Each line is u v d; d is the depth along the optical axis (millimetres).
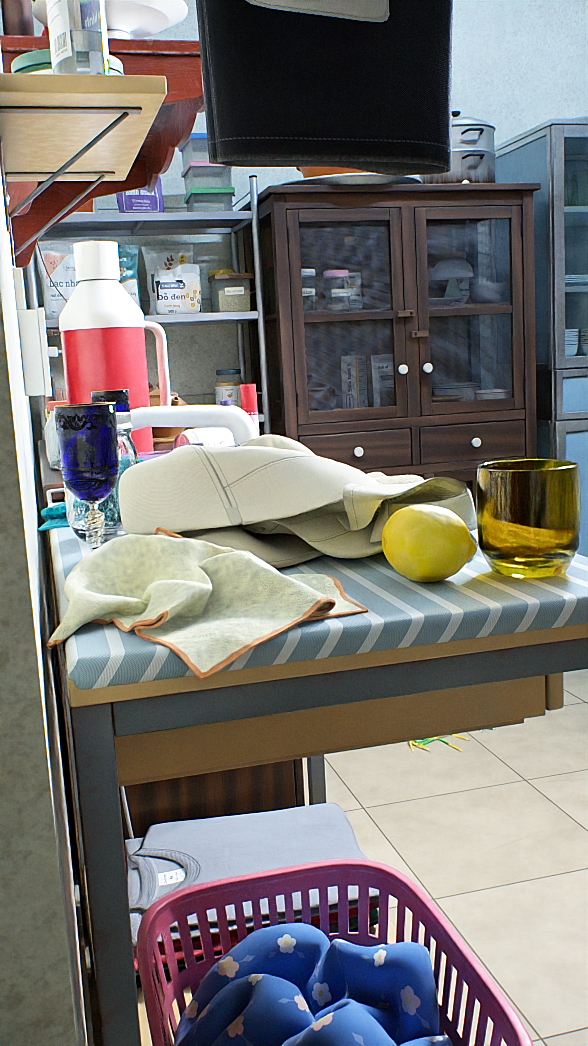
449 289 3257
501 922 1731
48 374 1386
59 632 658
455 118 3041
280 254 2828
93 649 625
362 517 805
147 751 796
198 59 1677
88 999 1386
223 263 3245
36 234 1388
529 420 3105
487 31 3356
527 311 3049
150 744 796
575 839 2008
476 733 2593
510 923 1727
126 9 1696
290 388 2894
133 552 740
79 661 607
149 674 616
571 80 3459
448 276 2985
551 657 697
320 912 1212
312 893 1348
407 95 700
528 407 3098
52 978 533
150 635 643
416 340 2974
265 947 1112
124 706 623
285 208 2813
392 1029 1050
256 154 691
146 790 1704
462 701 863
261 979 1019
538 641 686
